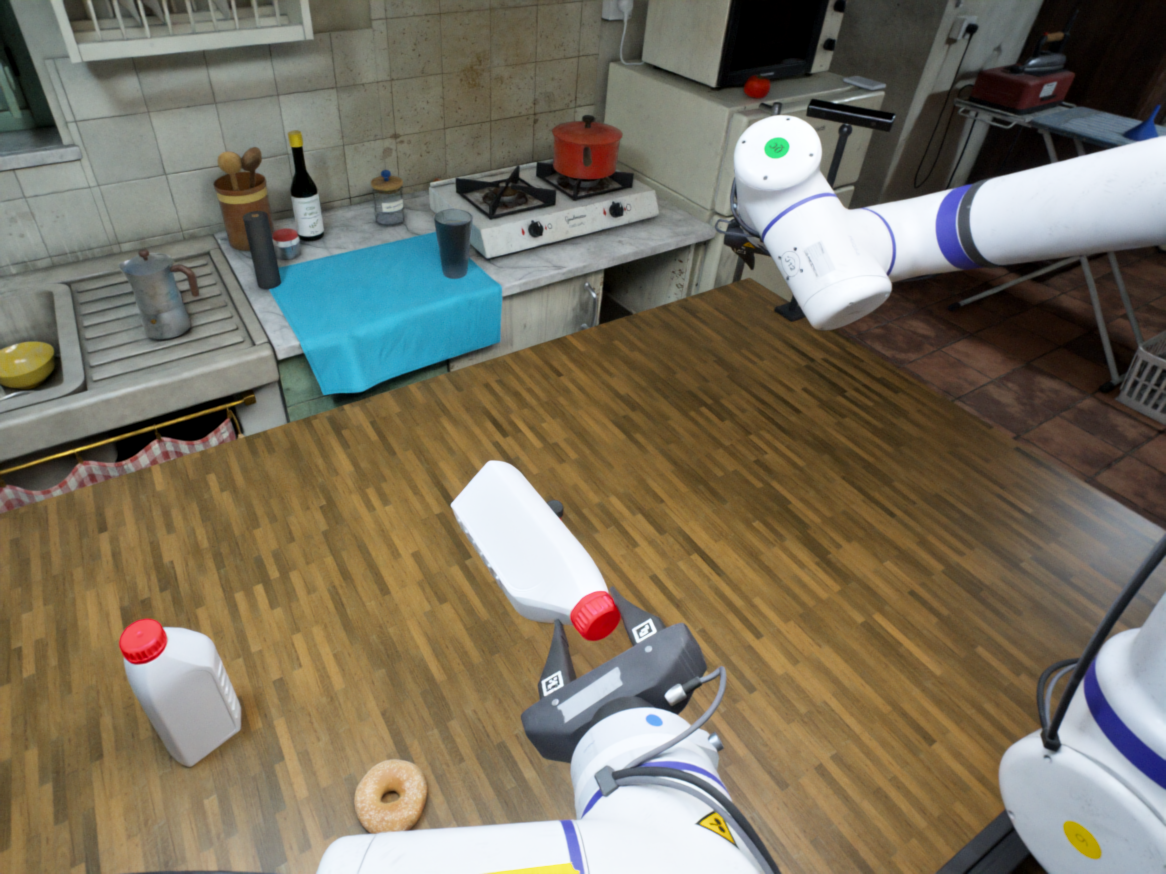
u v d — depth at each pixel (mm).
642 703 519
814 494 1278
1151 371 2879
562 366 1573
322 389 1549
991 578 1136
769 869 376
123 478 1276
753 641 1039
